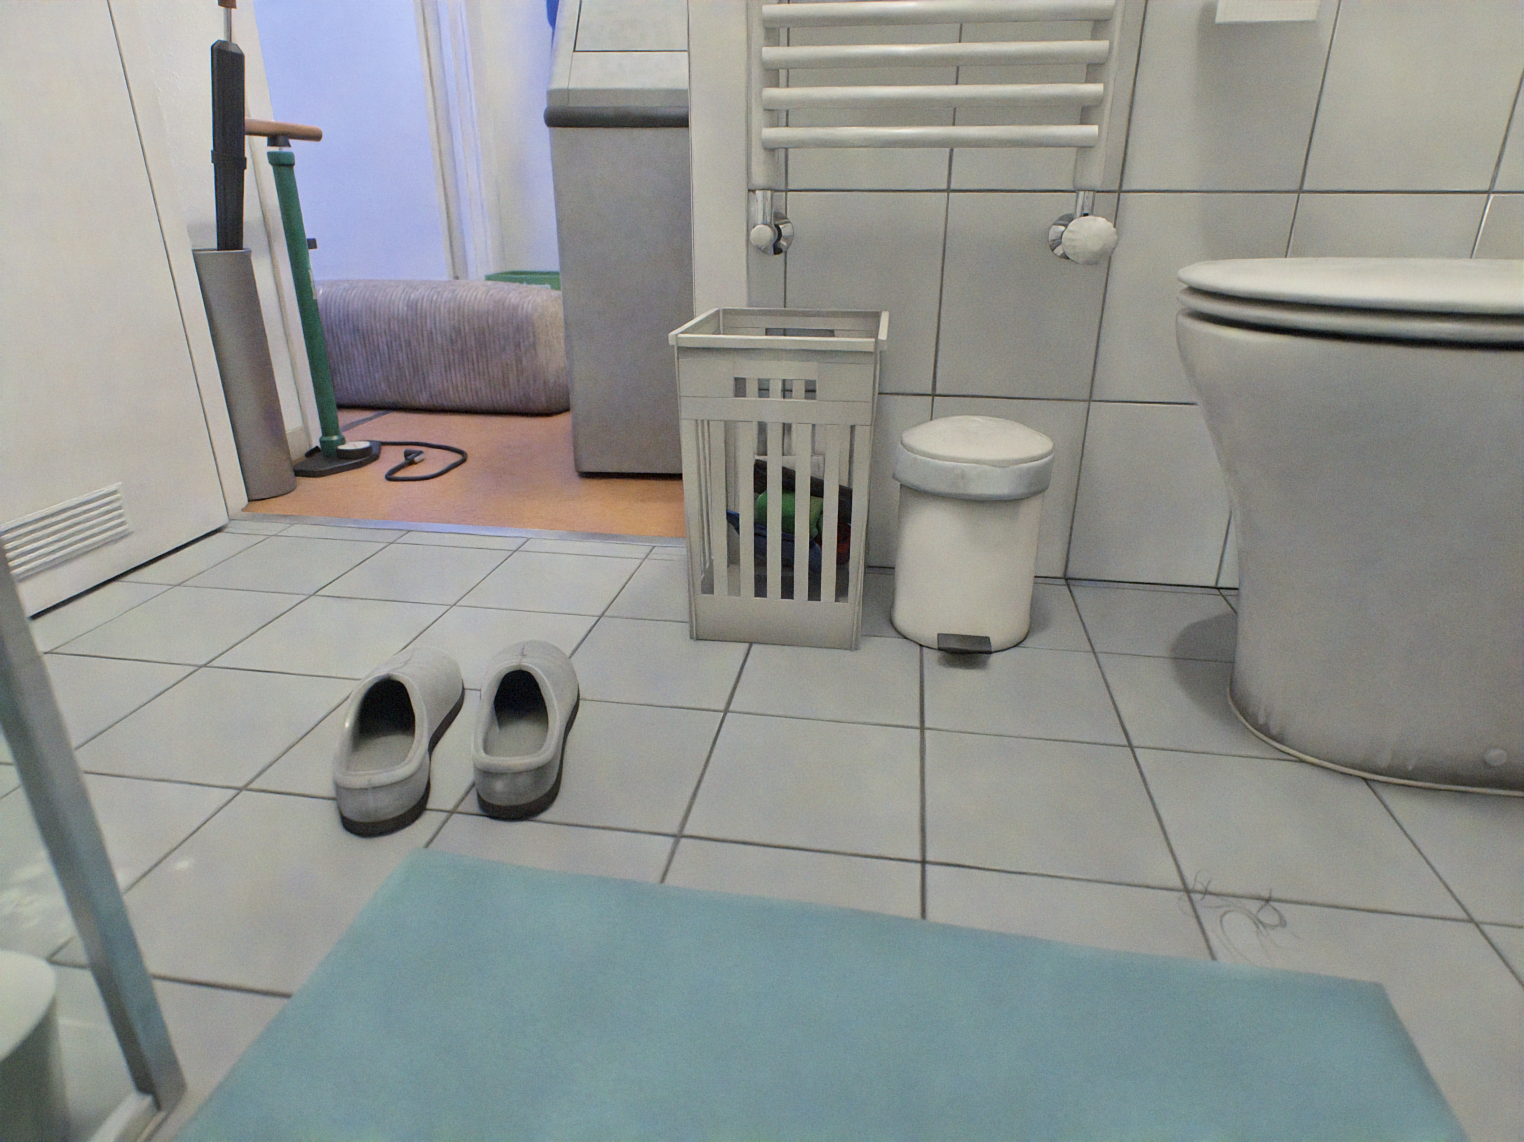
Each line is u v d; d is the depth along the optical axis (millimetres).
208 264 1431
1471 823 773
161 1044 514
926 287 1150
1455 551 716
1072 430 1189
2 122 1048
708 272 1173
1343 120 1015
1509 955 637
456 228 2581
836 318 1162
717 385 958
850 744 881
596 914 652
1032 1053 550
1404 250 1053
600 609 1169
